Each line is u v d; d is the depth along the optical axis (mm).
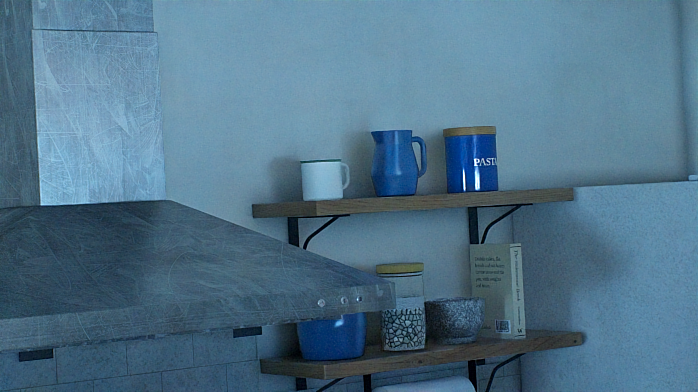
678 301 3296
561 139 3807
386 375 3466
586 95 3862
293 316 2741
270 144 3304
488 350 3337
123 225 2756
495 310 3452
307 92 3365
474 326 3349
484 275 3477
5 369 2927
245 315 2682
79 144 2779
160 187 2873
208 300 2640
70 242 2659
